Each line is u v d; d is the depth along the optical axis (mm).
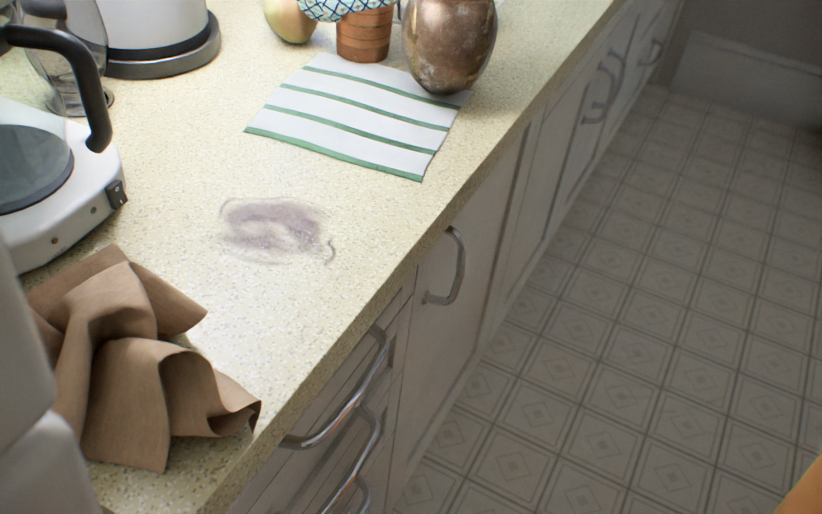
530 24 1044
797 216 2307
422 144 800
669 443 1645
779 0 2499
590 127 1796
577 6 1102
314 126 807
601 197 2289
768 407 1746
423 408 1263
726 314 1960
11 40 546
